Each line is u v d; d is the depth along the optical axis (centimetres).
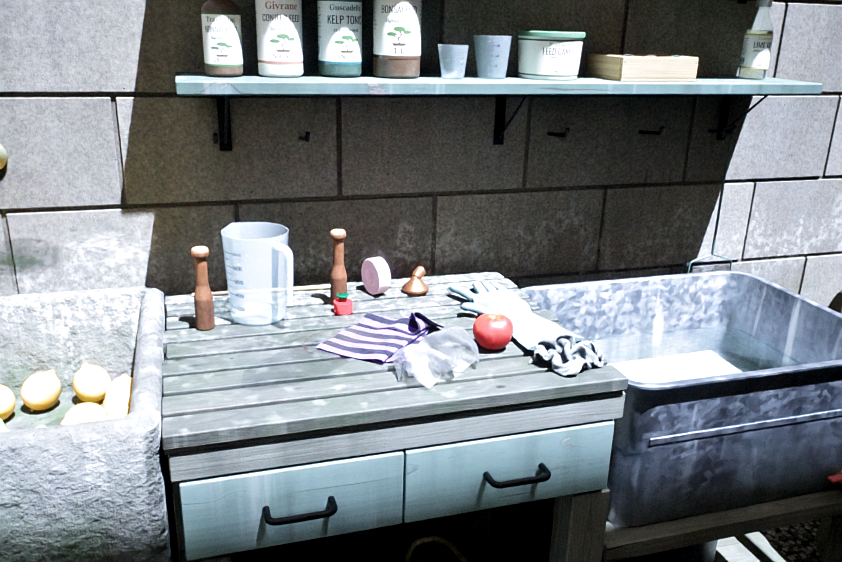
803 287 195.5
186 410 101.5
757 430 131.3
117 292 137.4
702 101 168.0
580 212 168.3
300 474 103.3
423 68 146.9
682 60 145.2
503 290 142.9
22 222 134.5
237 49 124.6
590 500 121.9
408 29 130.0
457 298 144.7
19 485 91.2
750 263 187.6
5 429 120.5
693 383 121.0
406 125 149.8
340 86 124.5
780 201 184.1
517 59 152.0
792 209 186.1
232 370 114.2
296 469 103.0
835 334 152.0
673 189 173.3
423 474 109.5
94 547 97.1
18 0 123.3
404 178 153.3
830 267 196.1
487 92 132.4
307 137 136.3
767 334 169.7
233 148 141.2
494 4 147.0
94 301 135.9
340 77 131.3
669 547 130.7
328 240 152.7
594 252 172.8
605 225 171.0
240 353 118.6
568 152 162.5
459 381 112.8
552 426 114.0
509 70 152.3
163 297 138.6
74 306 135.1
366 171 150.4
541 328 127.4
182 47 132.9
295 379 111.2
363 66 143.4
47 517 93.7
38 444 90.4
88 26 127.5
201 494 99.8
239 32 124.5
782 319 165.3
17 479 90.9
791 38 169.9
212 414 100.5
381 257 157.4
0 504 91.3
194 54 133.8
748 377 124.2
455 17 145.5
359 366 115.4
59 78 128.7
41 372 133.1
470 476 112.2
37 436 90.7
